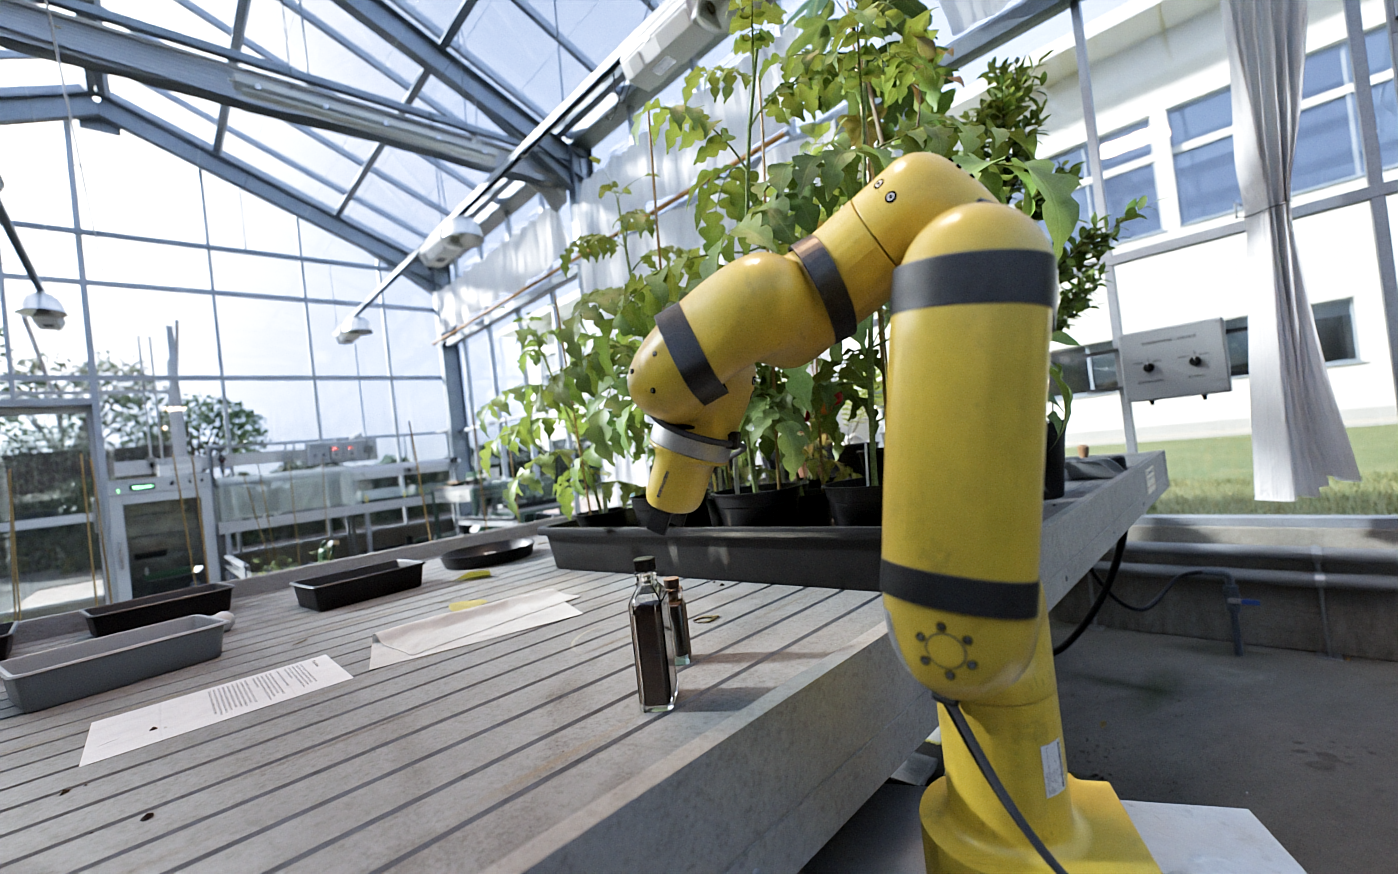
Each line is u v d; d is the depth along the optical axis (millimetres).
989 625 287
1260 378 1959
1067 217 599
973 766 383
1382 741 1517
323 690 698
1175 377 2173
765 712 413
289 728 596
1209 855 445
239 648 946
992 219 283
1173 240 2242
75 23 2981
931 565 296
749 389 513
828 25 1590
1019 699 369
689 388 434
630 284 979
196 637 878
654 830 336
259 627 1083
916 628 306
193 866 386
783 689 447
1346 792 1349
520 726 537
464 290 6645
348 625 1015
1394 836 1207
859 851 493
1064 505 1354
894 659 548
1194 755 1552
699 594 939
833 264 414
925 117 1310
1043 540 906
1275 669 1957
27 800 508
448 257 4147
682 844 350
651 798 337
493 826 391
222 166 6011
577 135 4940
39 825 463
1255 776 1441
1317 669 1924
